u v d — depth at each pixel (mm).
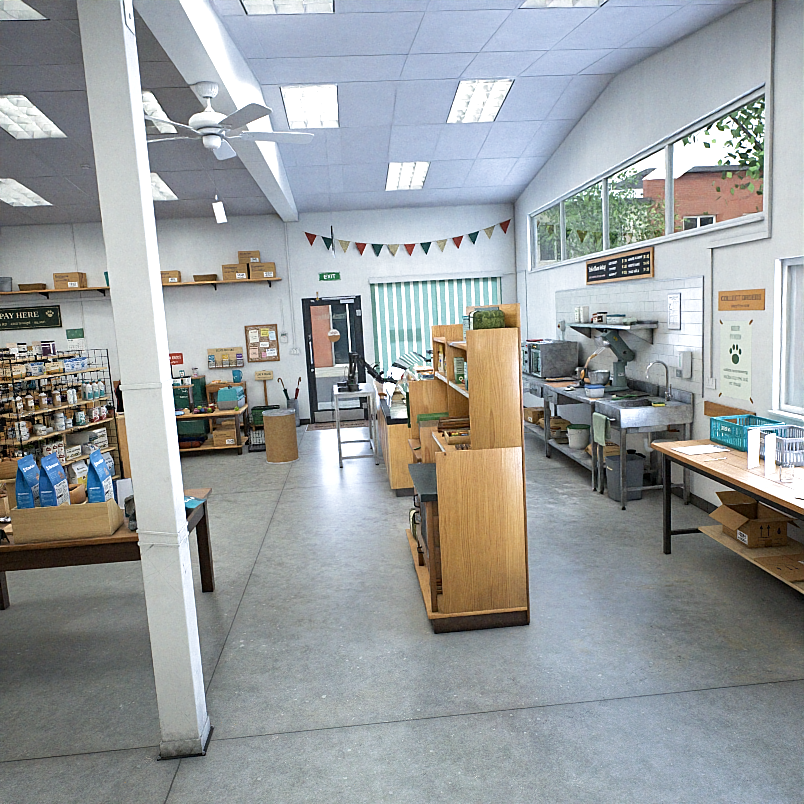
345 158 8872
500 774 2680
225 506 6786
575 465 7650
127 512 3787
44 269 10969
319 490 7198
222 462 8911
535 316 10614
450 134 8298
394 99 7228
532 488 6800
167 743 2893
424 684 3355
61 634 4137
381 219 11311
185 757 2893
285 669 3574
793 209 4388
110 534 3719
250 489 7408
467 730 2970
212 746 2961
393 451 6692
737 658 3428
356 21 4731
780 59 4415
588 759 2738
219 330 11330
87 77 2526
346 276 11387
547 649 3625
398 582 4635
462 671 3454
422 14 4635
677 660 3442
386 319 11516
